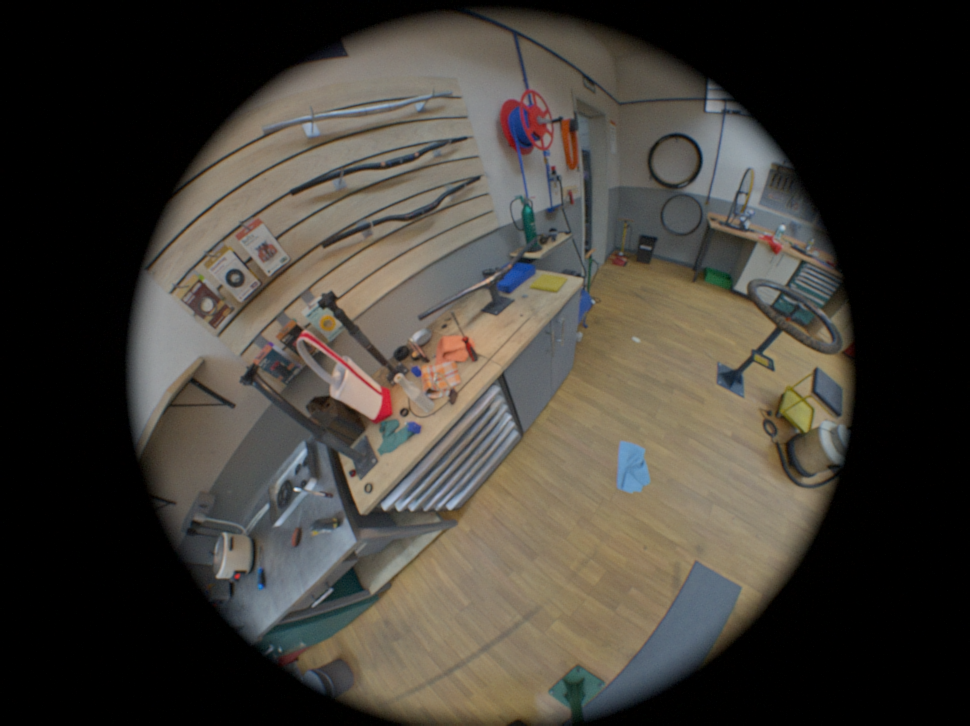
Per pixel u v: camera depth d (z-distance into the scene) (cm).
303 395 60.8
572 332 109.8
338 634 54.3
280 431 56.0
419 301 85.8
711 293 162.2
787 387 64.4
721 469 73.0
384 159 42.6
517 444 132.1
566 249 160.7
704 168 99.7
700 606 33.5
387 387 74.3
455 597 75.1
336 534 38.7
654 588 51.7
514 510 104.6
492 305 88.6
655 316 166.8
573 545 82.4
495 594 73.5
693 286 178.3
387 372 80.5
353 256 55.5
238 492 42.2
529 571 79.0
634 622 43.5
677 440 96.7
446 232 76.2
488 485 118.8
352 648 48.3
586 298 156.1
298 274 43.6
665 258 225.2
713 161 86.0
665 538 66.4
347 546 36.2
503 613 65.2
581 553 78.2
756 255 98.1
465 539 98.8
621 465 101.4
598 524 85.6
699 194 126.6
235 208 20.4
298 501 46.5
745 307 132.2
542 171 94.9
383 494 47.7
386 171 45.7
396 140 40.6
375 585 69.6
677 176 130.9
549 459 119.4
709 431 89.9
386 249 62.1
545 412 141.4
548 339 87.1
